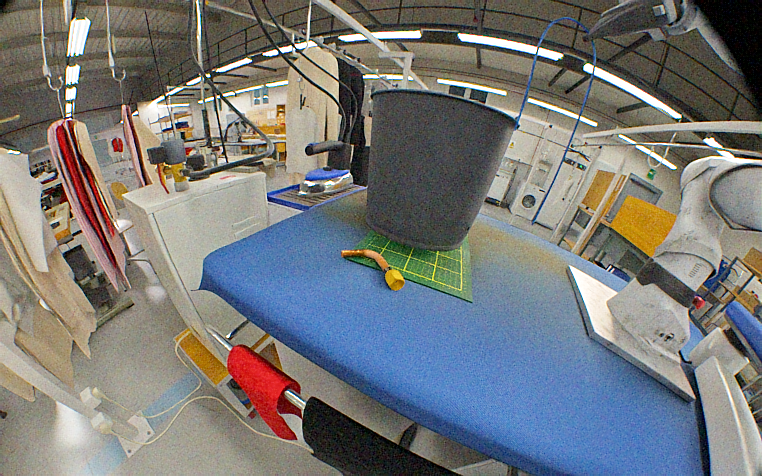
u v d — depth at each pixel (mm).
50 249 452
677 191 2093
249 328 687
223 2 4111
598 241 4025
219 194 410
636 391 182
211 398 936
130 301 1272
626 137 2118
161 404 850
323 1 755
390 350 224
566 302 338
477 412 172
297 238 399
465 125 247
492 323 276
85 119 7668
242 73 5848
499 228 601
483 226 592
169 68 7669
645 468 99
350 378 222
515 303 317
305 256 357
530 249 517
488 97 3805
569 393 190
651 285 225
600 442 136
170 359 1050
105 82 7412
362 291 302
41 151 6061
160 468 635
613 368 217
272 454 794
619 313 285
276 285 287
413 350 228
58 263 564
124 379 888
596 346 252
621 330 264
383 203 393
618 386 192
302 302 266
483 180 314
